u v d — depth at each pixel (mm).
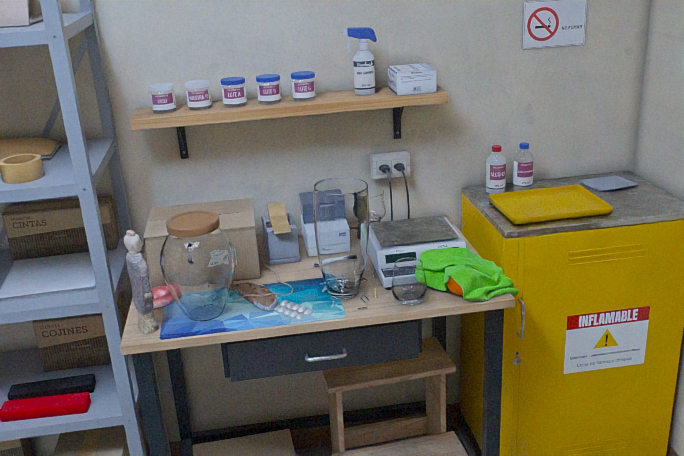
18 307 1890
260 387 2577
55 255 2194
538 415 2291
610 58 2327
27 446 2467
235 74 2176
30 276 2036
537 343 2193
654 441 2399
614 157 2454
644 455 2415
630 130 2427
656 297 2195
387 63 2230
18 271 2072
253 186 2308
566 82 2335
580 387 2276
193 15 2099
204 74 2163
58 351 2233
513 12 2229
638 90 2380
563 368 2240
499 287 1891
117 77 2130
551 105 2355
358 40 2192
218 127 2225
